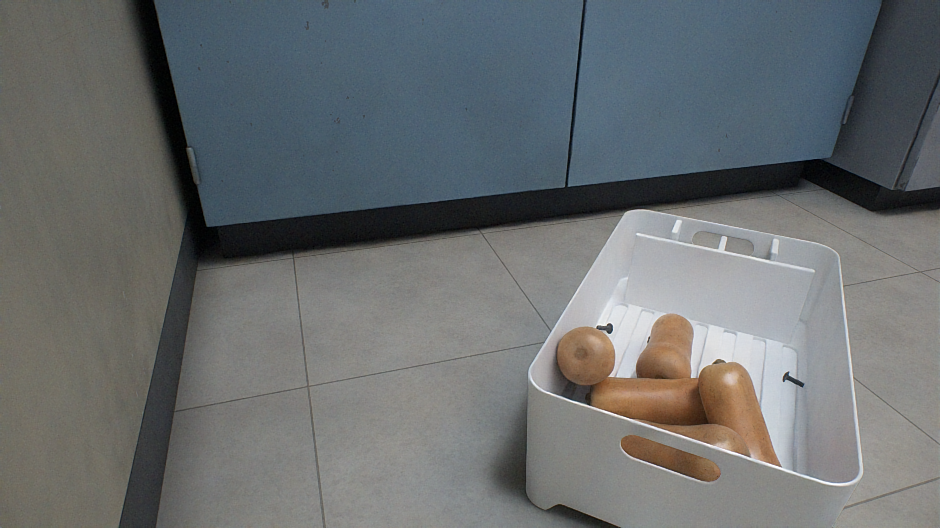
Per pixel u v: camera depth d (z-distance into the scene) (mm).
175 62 787
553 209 1146
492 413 694
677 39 994
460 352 790
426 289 921
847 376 541
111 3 675
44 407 373
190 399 704
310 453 637
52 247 420
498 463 630
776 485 449
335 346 796
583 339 581
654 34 977
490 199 1093
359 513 574
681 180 1207
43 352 383
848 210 1206
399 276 953
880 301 916
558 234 1090
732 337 770
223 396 710
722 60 1040
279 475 611
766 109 1121
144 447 558
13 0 415
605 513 547
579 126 1017
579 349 581
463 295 909
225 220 909
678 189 1216
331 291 911
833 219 1168
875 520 578
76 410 420
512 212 1121
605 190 1162
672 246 764
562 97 981
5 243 354
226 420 676
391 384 733
